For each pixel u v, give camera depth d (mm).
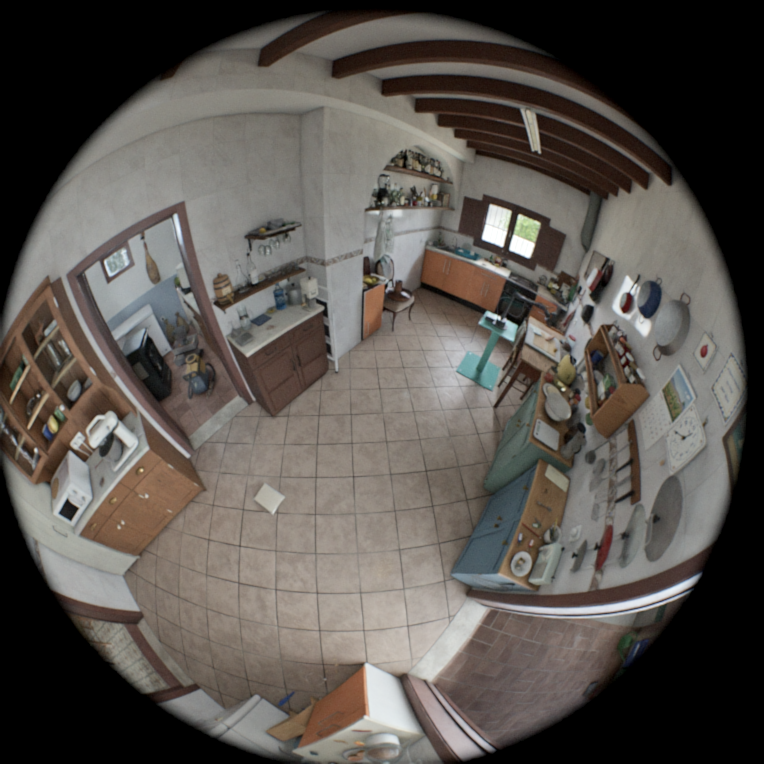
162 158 466
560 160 1127
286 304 2075
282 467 1957
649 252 539
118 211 460
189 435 2052
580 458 1070
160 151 410
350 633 1073
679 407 308
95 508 617
